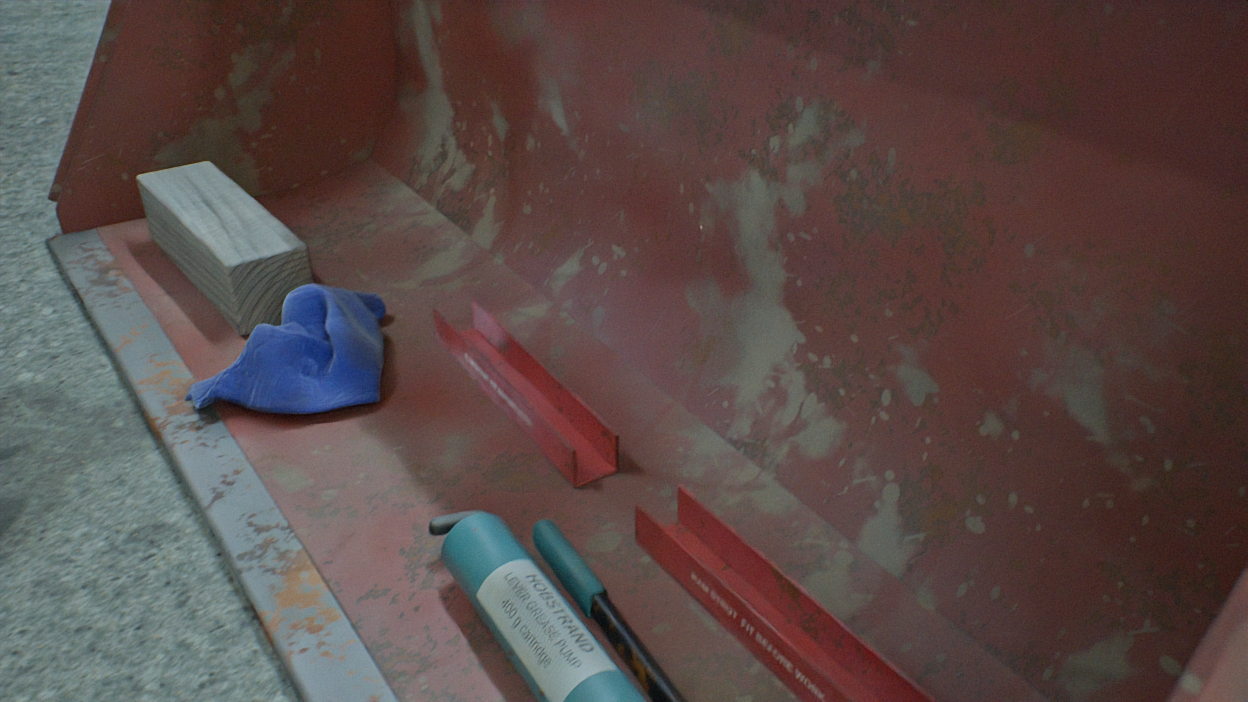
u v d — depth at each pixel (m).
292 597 0.939
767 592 0.919
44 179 1.713
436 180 1.552
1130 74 0.696
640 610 0.920
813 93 0.928
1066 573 0.831
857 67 0.879
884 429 0.955
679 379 1.141
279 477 1.072
